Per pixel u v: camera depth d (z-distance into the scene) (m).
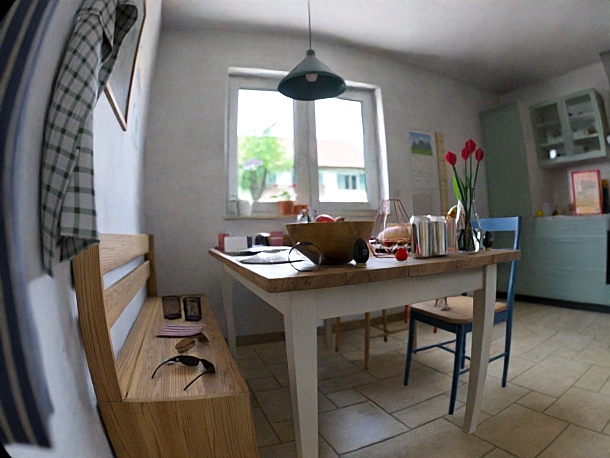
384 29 2.466
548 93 2.984
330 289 0.842
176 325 1.299
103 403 0.592
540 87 3.074
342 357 2.148
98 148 0.842
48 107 0.427
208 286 2.341
